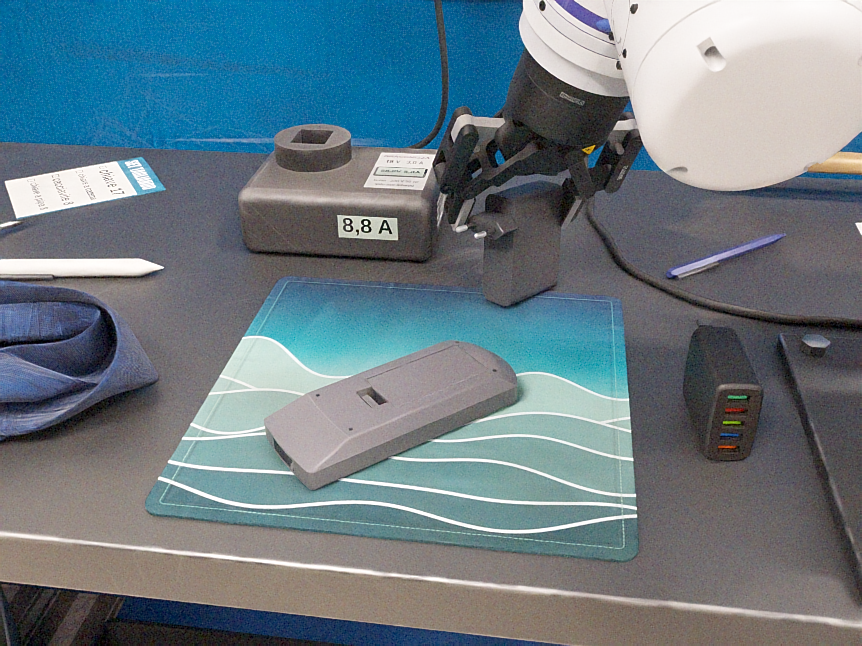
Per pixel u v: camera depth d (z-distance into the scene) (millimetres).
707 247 782
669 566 470
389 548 483
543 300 703
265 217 754
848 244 784
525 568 470
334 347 649
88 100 1010
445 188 624
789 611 444
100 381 604
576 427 567
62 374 576
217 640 1115
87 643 1193
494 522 496
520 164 614
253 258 774
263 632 1210
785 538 486
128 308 704
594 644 471
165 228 827
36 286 575
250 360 636
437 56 927
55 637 1202
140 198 886
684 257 767
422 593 470
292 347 650
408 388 560
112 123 1021
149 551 485
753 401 516
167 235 815
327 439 523
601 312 687
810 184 898
